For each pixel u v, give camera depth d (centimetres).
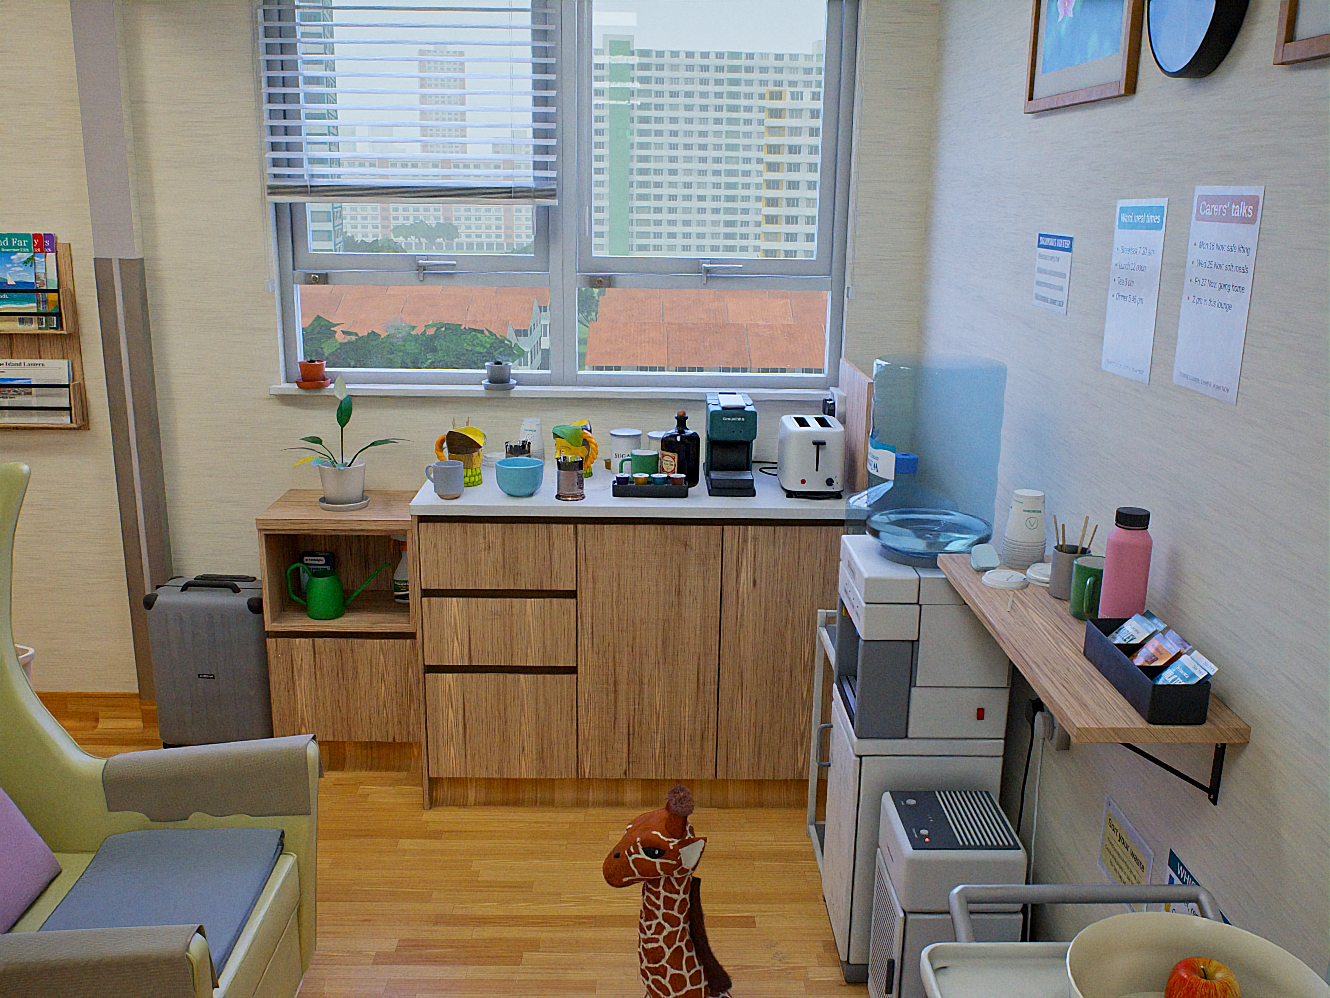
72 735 383.3
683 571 324.2
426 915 291.7
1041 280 249.8
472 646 328.9
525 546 321.7
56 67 339.0
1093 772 218.7
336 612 353.3
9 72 339.1
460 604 325.7
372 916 290.9
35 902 218.0
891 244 355.4
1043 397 248.4
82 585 378.9
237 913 211.3
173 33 337.2
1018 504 227.9
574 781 346.5
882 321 361.2
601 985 267.0
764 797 348.0
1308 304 149.1
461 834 328.7
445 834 328.5
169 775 234.2
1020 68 264.9
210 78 340.4
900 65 342.4
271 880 226.8
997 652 248.3
